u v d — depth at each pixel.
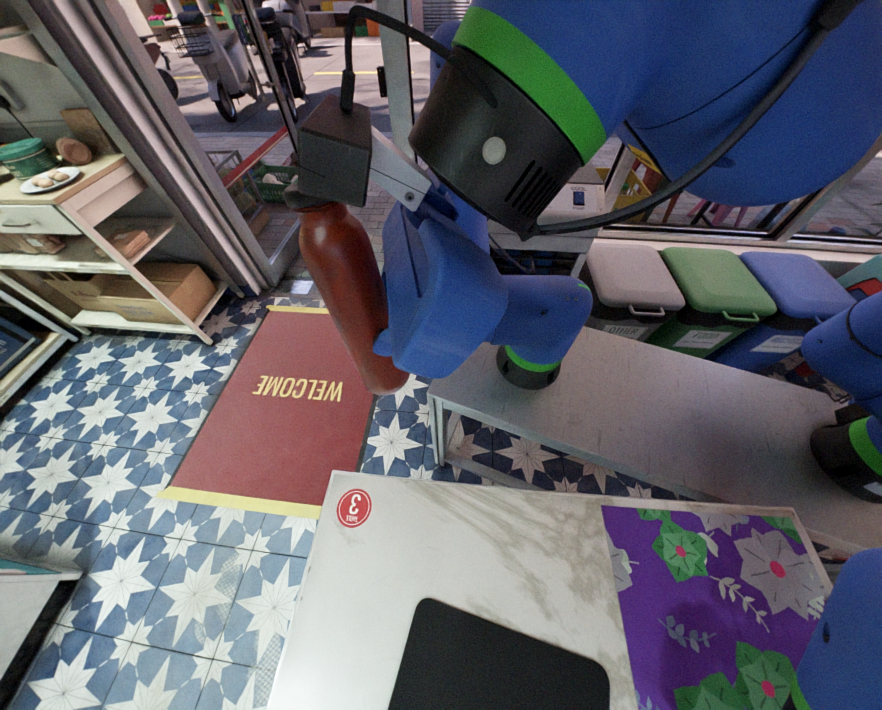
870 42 0.118
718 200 0.192
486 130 0.139
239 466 1.206
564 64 0.120
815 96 0.129
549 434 0.600
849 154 0.146
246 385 1.438
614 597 0.397
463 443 1.261
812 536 0.504
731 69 0.127
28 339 1.438
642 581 0.406
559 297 0.491
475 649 0.366
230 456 1.230
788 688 0.334
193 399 1.399
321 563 0.425
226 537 1.057
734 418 0.612
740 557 0.418
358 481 0.494
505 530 0.449
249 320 1.703
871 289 1.134
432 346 0.161
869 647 0.165
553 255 1.235
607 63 0.120
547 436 0.598
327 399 1.388
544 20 0.114
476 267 0.159
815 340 0.504
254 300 1.802
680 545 0.430
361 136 0.130
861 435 0.499
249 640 0.887
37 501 1.121
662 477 0.546
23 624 0.811
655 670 0.350
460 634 0.375
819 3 0.108
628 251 1.182
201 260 1.617
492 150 0.135
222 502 1.127
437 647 0.368
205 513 1.104
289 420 1.327
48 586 0.874
